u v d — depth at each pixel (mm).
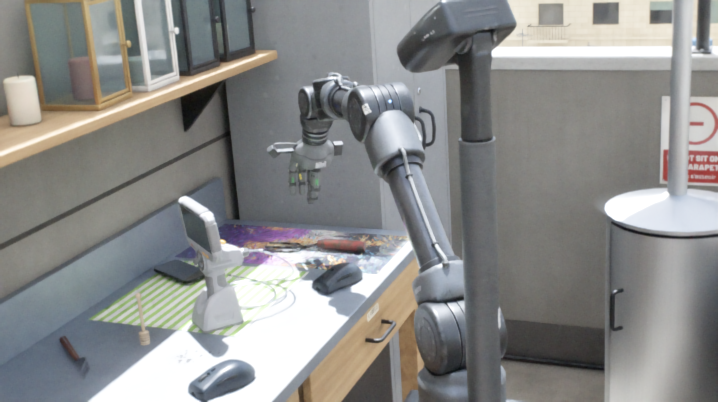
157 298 2209
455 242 3668
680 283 2771
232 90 2678
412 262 2447
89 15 1870
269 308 2120
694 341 2818
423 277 1692
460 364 1658
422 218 1747
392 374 2770
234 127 2710
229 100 2690
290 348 1926
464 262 1451
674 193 2874
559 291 3576
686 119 2807
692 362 2837
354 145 2594
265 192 2736
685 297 2781
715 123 3203
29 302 1997
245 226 2657
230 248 2021
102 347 1984
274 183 2717
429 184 3002
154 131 2420
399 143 1798
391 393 2781
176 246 2501
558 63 3328
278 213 2740
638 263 2816
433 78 2986
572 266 3530
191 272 2308
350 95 1881
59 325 2088
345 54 2527
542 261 3566
